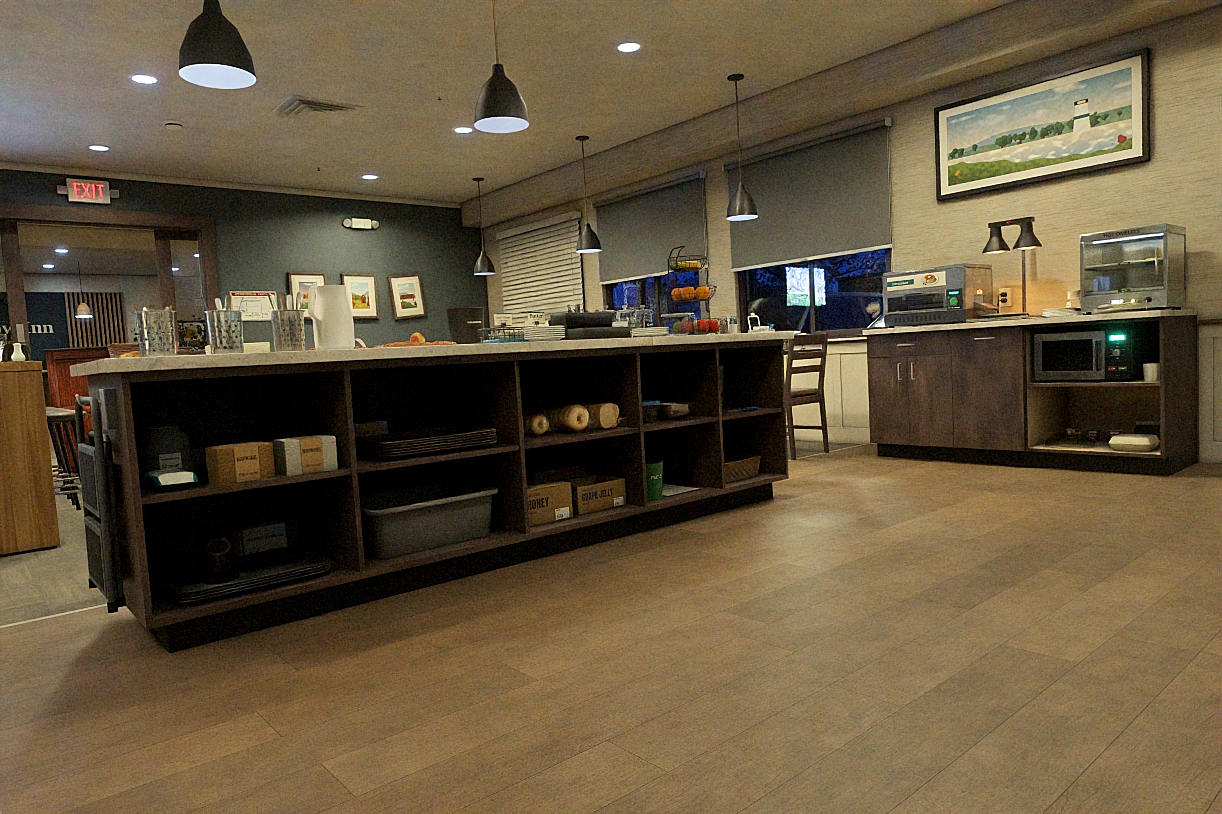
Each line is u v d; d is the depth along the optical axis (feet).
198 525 9.399
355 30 15.015
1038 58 15.939
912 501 12.573
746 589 8.504
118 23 14.158
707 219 23.145
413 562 8.954
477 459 10.701
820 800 4.508
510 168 26.514
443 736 5.542
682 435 12.924
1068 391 16.126
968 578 8.447
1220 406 14.252
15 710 6.409
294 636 7.820
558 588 8.936
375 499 10.092
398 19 14.646
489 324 32.694
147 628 7.243
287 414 9.894
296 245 27.569
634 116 21.480
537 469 11.721
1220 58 13.821
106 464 7.464
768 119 20.000
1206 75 13.991
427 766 5.141
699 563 9.644
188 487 7.638
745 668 6.417
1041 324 14.591
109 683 6.871
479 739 5.468
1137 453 13.605
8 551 12.323
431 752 5.323
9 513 12.324
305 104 18.803
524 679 6.449
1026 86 16.131
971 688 5.822
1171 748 4.846
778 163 21.024
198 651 7.547
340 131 21.322
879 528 10.905
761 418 13.689
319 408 9.039
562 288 28.465
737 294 22.672
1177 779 4.514
